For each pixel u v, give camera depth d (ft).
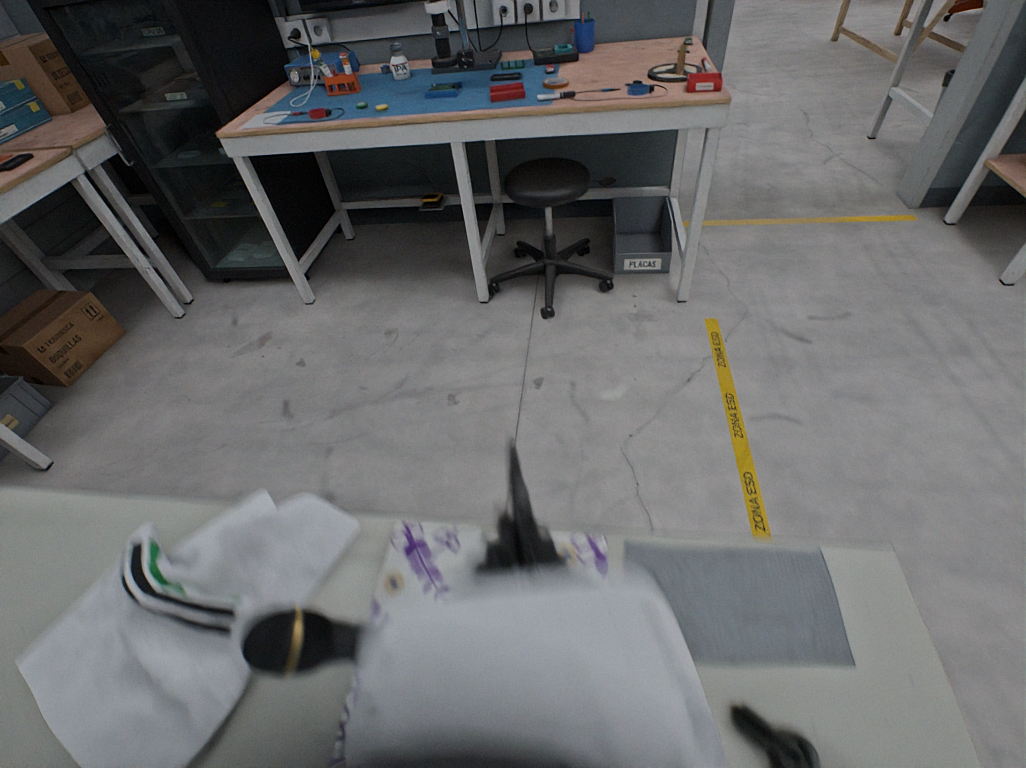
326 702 1.465
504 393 5.831
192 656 1.539
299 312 7.406
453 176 8.220
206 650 1.547
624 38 6.499
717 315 6.387
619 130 5.105
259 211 6.390
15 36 7.310
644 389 5.647
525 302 6.992
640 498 4.706
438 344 6.562
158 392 6.486
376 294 7.516
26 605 1.777
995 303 6.002
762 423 5.149
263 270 7.705
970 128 6.747
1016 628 3.615
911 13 15.124
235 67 6.053
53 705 1.517
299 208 7.496
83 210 8.419
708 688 1.389
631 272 7.169
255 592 1.693
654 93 5.016
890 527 4.245
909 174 7.630
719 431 5.138
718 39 11.639
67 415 6.357
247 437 5.769
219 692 1.480
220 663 1.533
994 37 6.003
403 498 4.981
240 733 1.430
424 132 5.369
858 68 12.205
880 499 4.431
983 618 3.687
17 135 6.459
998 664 3.474
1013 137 6.755
